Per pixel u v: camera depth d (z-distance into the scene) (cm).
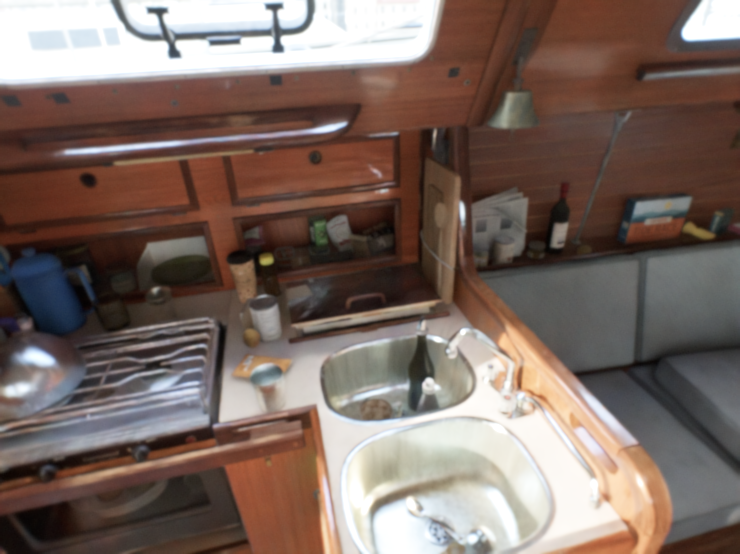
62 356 94.2
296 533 112.3
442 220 122.0
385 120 103.4
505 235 174.3
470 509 90.7
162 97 85.9
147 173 121.1
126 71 80.2
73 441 86.9
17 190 115.7
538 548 68.7
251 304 116.8
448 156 119.7
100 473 80.4
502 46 91.7
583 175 181.8
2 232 119.2
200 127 91.7
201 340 116.6
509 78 99.3
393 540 85.8
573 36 94.8
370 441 88.2
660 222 183.2
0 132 84.2
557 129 172.6
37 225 120.4
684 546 124.8
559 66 101.0
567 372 84.3
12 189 115.3
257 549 111.7
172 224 130.8
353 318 122.6
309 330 122.3
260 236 158.2
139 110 87.2
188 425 89.7
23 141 84.8
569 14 90.0
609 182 184.9
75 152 83.2
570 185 182.5
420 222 148.3
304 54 87.3
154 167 120.8
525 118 96.1
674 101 120.2
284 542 113.0
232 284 145.0
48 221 120.6
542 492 78.4
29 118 83.6
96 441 86.7
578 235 183.6
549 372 85.1
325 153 129.8
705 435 142.1
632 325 166.5
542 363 87.3
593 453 77.1
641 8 92.5
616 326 164.7
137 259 158.4
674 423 146.5
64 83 78.9
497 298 108.8
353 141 129.4
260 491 101.2
